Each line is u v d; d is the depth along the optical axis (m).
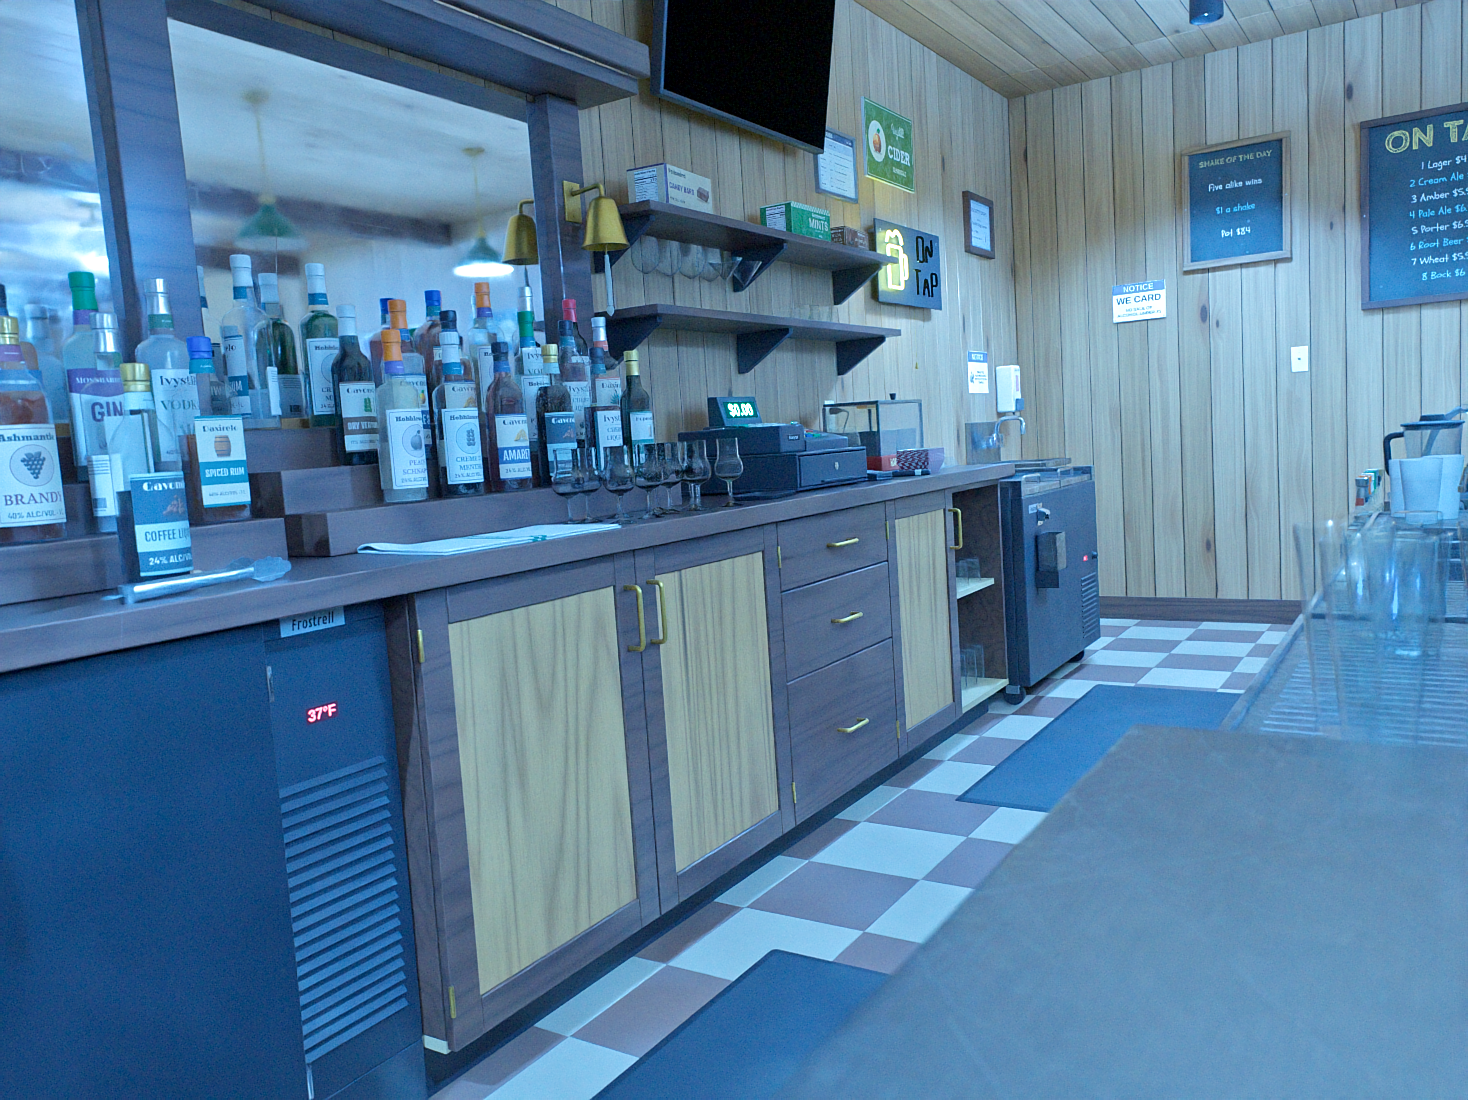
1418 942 0.442
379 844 1.757
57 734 1.318
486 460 2.347
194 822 1.457
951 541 3.574
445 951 1.793
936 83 5.025
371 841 1.748
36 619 1.307
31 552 1.503
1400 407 5.045
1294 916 0.469
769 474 2.975
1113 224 5.605
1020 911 0.489
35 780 1.298
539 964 1.968
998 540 4.019
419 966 1.829
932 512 3.464
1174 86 5.390
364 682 1.738
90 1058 1.350
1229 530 5.478
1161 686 4.345
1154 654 4.917
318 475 2.003
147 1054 1.407
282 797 1.610
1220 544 5.507
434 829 1.775
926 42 4.865
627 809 2.187
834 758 2.897
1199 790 0.629
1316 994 0.408
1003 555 4.089
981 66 5.246
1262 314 5.296
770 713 2.643
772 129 3.623
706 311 3.056
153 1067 1.414
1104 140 5.584
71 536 1.651
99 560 1.576
